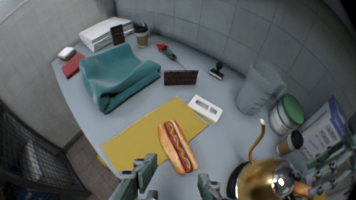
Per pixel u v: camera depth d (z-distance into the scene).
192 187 0.297
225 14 0.412
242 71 0.538
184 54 0.611
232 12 0.385
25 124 0.600
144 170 0.101
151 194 0.140
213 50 0.579
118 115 0.416
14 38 0.285
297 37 0.249
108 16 0.812
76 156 1.145
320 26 0.135
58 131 0.977
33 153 0.582
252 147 0.253
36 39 0.450
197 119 0.409
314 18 0.140
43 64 0.595
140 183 0.092
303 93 0.340
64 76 0.537
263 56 0.415
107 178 1.057
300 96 0.359
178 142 0.318
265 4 0.267
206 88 0.488
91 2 0.620
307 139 0.277
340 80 0.141
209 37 0.545
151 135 0.378
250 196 0.194
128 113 0.422
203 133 0.386
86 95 0.463
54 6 0.419
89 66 0.446
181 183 0.304
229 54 0.532
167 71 0.435
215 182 0.119
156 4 0.586
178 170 0.289
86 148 1.211
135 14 0.738
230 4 0.365
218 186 0.111
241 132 0.385
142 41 0.603
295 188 0.203
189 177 0.313
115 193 0.060
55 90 0.787
